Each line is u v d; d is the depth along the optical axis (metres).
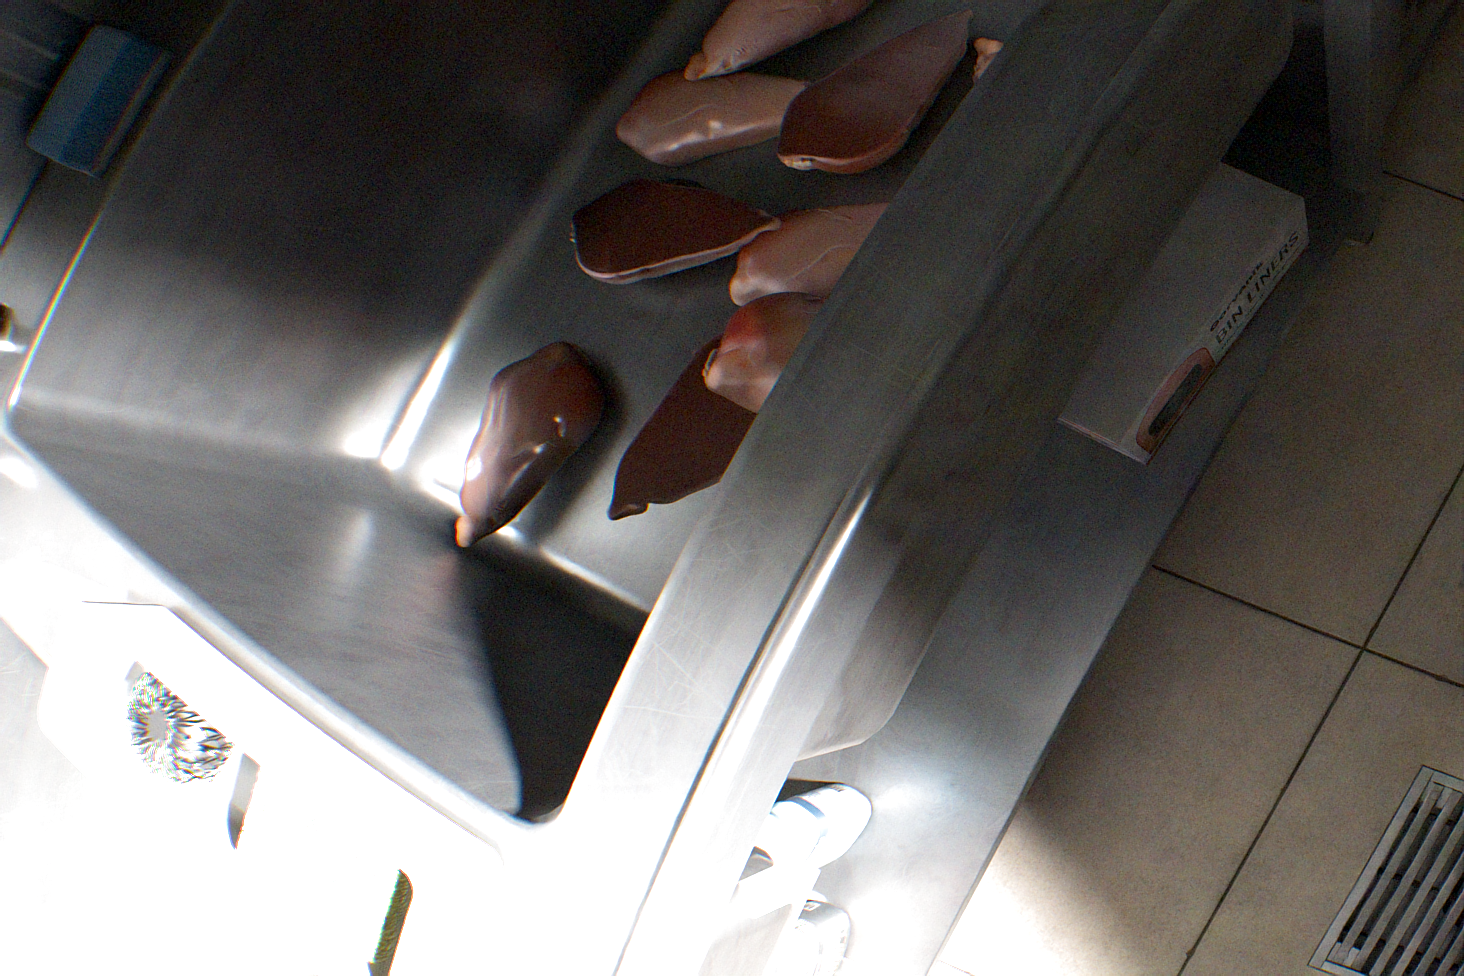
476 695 0.478
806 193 0.783
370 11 0.533
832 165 0.744
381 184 0.616
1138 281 0.755
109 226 0.425
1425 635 1.288
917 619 0.674
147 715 0.343
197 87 0.442
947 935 1.037
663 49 0.796
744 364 0.640
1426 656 1.285
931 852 1.047
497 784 0.402
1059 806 1.250
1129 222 0.674
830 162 0.740
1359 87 0.912
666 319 0.767
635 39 0.776
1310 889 1.242
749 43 0.752
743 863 0.423
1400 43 1.174
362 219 0.614
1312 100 1.234
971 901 1.230
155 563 0.389
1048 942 1.225
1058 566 1.093
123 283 0.450
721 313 0.768
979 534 0.709
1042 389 0.686
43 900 0.475
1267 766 1.262
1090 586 1.091
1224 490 1.309
